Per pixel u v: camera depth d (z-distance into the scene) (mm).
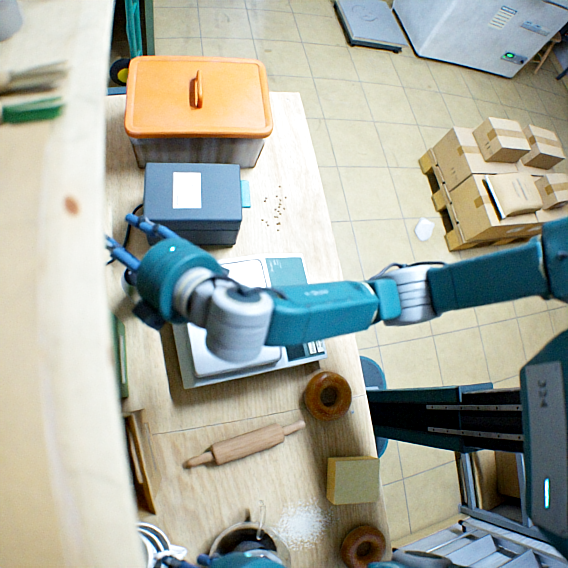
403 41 2324
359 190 2025
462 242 1947
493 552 1245
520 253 432
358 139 2117
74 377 241
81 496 222
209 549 658
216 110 729
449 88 2468
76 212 268
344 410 756
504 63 2508
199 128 707
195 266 458
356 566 678
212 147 774
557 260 393
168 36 2016
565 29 2542
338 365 811
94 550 214
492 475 1671
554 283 397
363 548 722
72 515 209
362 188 2033
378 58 2364
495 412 729
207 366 663
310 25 2304
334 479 706
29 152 242
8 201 230
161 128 689
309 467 743
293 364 727
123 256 486
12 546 180
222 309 392
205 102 729
